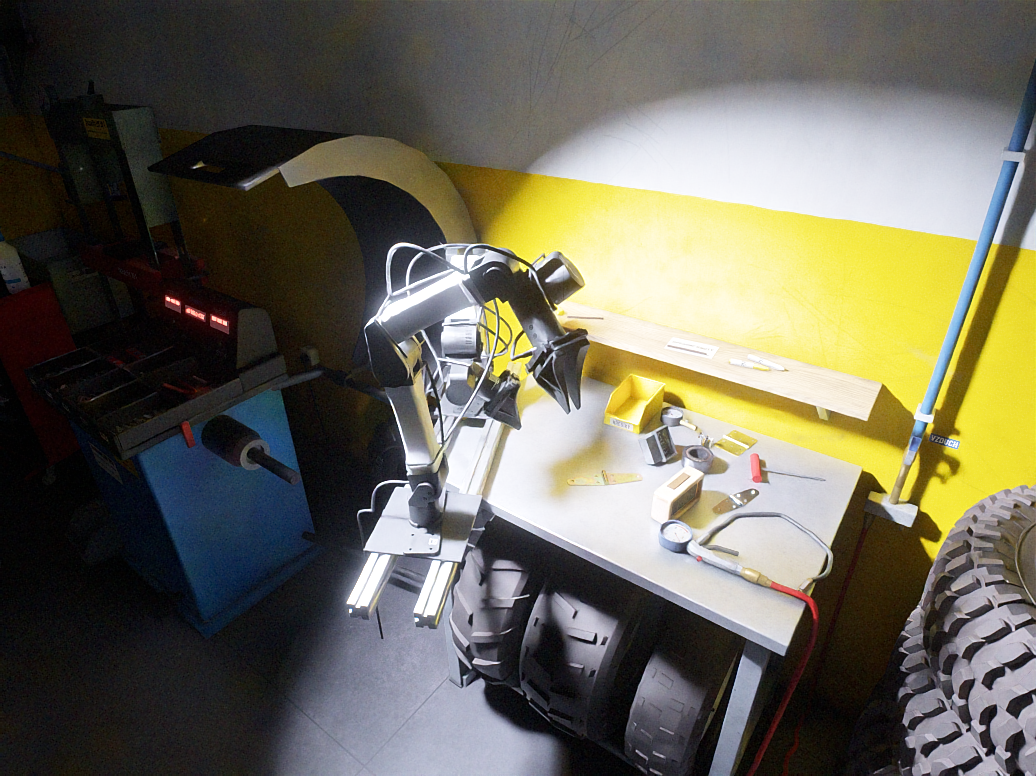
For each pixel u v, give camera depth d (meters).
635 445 1.596
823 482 1.453
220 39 2.319
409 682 2.015
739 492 1.426
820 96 1.252
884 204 1.264
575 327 1.693
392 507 1.337
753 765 1.378
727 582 1.201
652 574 1.223
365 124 2.051
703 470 1.478
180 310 2.128
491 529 1.723
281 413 2.174
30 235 3.939
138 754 1.804
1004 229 1.157
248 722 1.896
